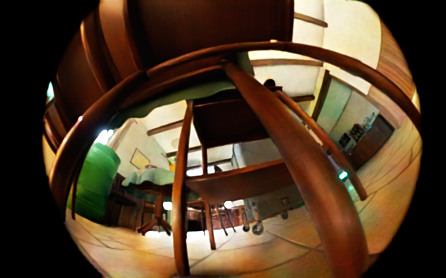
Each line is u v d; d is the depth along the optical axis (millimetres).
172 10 133
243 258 188
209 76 524
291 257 119
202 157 675
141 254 156
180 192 225
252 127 793
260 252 207
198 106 520
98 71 126
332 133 4731
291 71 2248
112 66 168
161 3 108
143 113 443
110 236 203
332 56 113
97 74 127
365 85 1086
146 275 59
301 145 84
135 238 392
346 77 1494
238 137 797
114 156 889
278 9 158
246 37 223
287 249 166
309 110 3231
